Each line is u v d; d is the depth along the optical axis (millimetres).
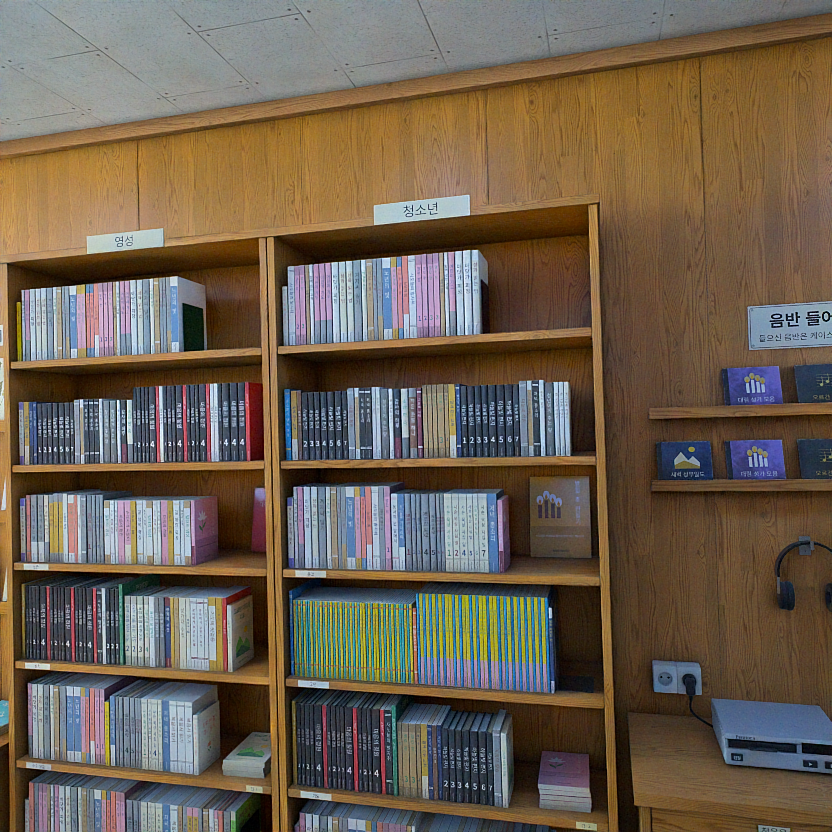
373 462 1916
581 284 2067
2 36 1906
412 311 1917
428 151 2207
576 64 2067
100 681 2212
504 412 1855
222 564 2075
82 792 2161
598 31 1956
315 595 2042
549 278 2090
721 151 1994
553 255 2088
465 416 1878
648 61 2028
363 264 1953
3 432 2597
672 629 2013
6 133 2511
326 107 2262
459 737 1871
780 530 1946
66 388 2446
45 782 2202
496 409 1862
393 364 2207
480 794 1859
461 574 1852
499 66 2124
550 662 1813
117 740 2133
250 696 2317
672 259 2024
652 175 2040
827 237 1925
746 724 1740
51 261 2212
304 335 1994
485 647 1856
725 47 1967
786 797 1555
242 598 2125
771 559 1951
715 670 1984
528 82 2130
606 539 1758
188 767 2069
